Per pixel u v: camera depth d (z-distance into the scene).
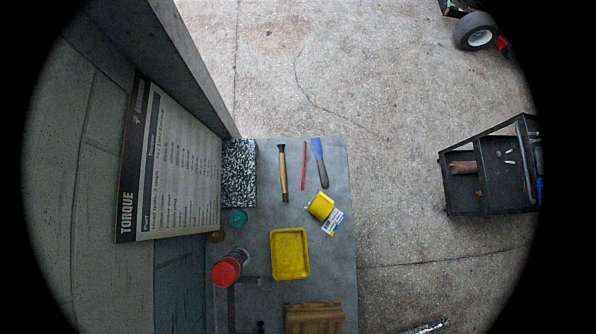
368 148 1.742
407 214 1.643
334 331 0.674
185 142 0.538
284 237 0.746
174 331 0.485
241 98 1.828
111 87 0.325
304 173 0.778
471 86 1.856
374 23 1.979
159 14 0.282
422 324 1.484
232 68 1.884
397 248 1.596
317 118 1.792
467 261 1.567
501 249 1.577
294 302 0.709
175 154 0.495
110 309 0.296
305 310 0.667
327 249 0.742
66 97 0.240
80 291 0.245
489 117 1.797
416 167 1.712
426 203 1.657
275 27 1.966
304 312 0.653
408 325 1.486
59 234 0.226
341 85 1.848
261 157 0.803
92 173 0.288
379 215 1.643
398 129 1.772
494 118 1.796
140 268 0.386
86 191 0.275
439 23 1.994
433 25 1.986
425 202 1.659
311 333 0.674
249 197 0.726
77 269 0.247
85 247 0.266
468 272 1.550
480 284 1.529
